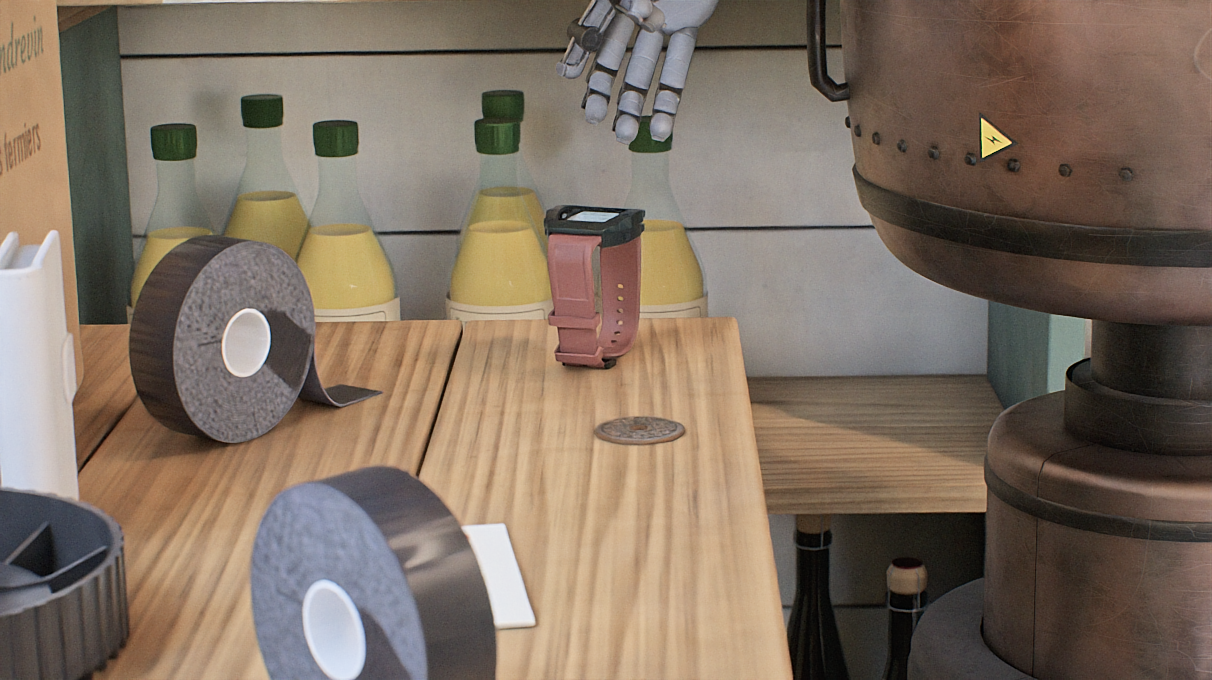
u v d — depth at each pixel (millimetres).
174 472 949
